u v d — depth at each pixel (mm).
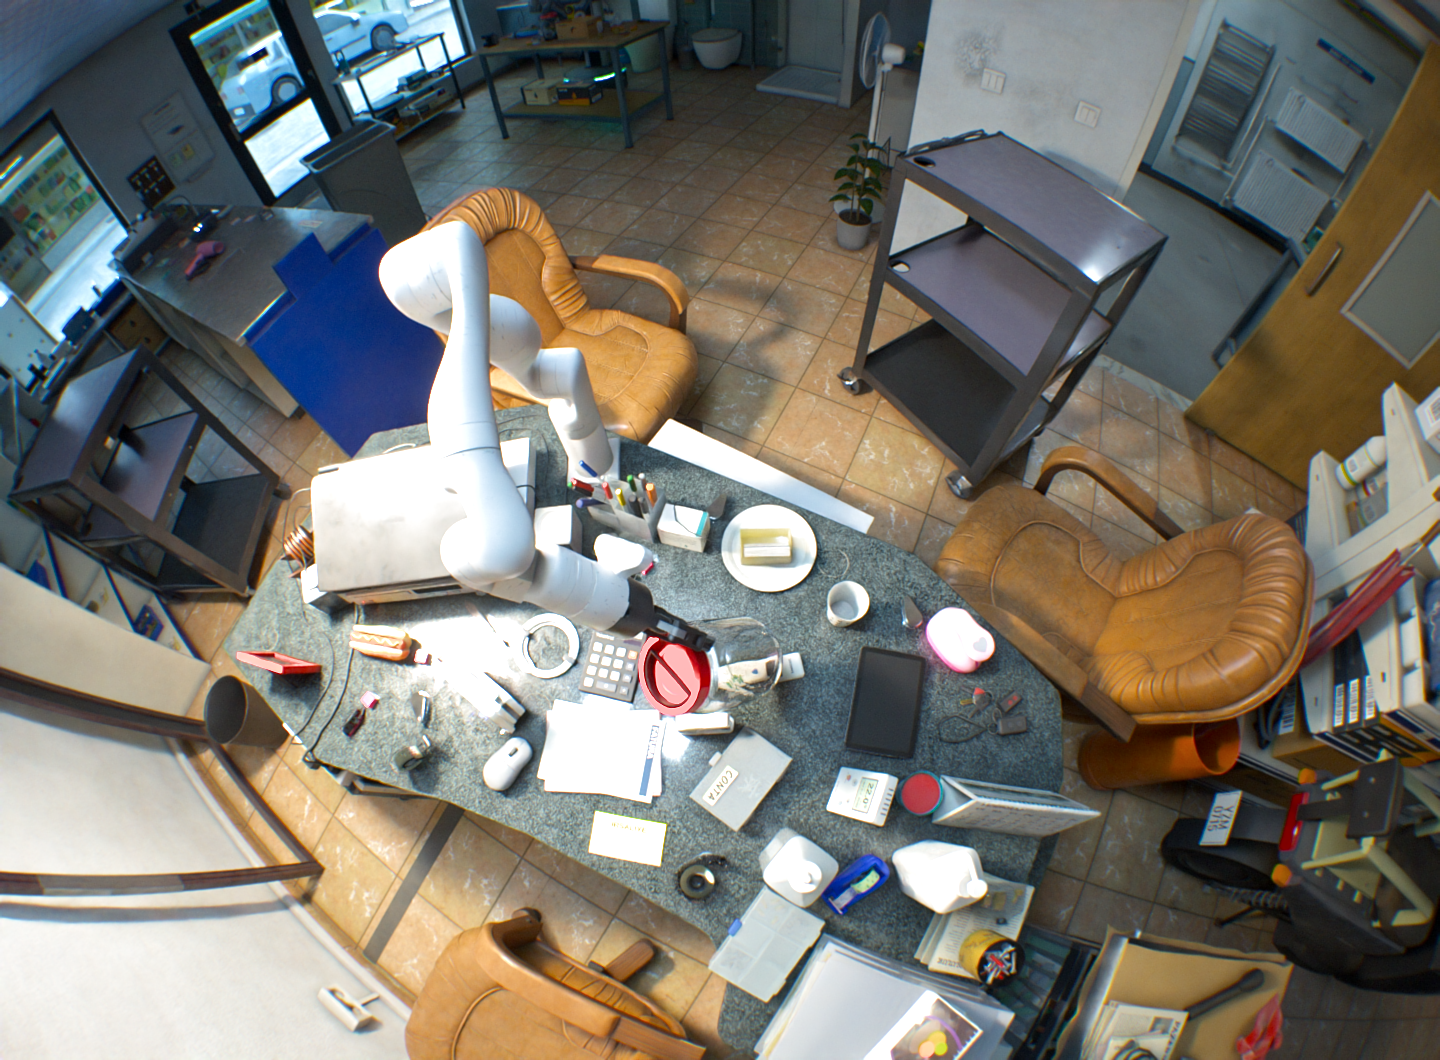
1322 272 1090
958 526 1433
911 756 866
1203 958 549
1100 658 1107
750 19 3805
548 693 973
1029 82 1399
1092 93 1293
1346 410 1372
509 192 1454
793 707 938
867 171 2629
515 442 1174
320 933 1191
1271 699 952
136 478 1429
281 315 1400
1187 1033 475
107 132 1852
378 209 2484
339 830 1455
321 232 1587
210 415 1586
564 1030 855
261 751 1582
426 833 1464
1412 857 405
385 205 2499
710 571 1074
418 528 961
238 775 1498
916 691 920
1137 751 1155
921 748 883
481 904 1356
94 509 1382
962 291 1528
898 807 837
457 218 1345
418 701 953
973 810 713
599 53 3817
